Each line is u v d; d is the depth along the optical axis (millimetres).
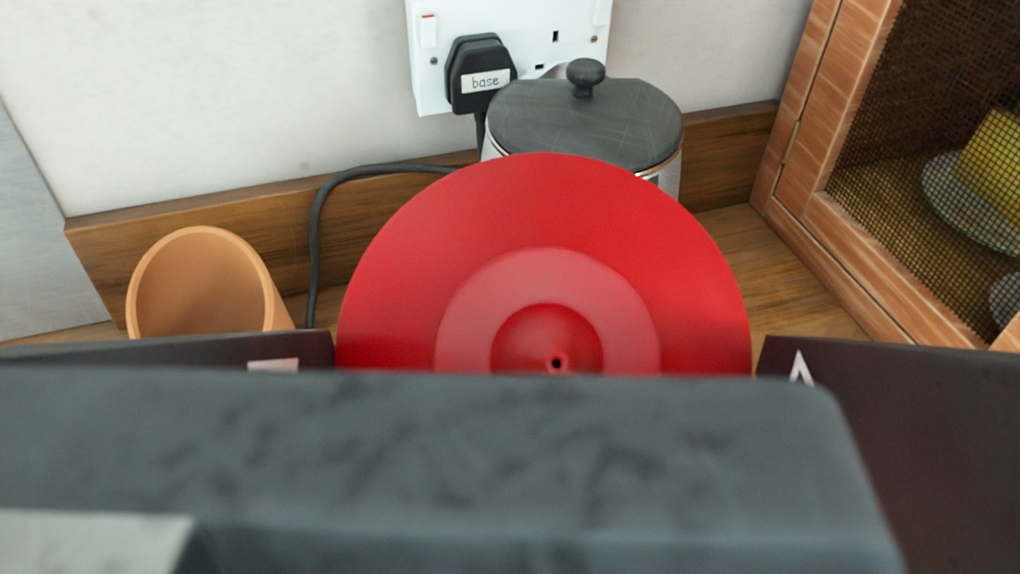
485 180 131
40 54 437
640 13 547
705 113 627
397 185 565
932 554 72
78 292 560
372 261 132
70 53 442
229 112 500
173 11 443
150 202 530
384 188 563
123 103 473
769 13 584
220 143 514
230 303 526
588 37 507
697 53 589
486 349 106
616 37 555
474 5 465
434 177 571
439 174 570
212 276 502
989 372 63
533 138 391
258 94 498
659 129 398
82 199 511
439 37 473
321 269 601
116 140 489
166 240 463
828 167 599
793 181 637
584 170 132
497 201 126
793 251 657
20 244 516
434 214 129
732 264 646
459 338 107
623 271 116
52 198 500
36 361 54
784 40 608
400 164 553
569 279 107
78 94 460
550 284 107
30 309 557
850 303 597
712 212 700
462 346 107
